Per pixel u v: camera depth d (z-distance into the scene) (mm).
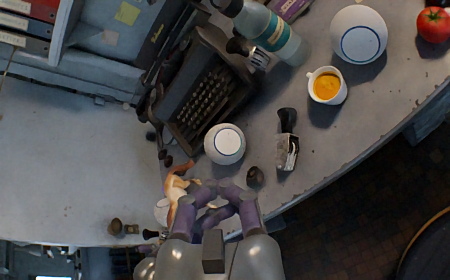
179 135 651
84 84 972
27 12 450
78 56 793
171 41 582
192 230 192
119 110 1095
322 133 365
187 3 518
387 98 283
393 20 283
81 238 590
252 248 150
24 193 540
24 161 602
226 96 543
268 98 485
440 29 192
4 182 503
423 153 690
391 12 286
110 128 984
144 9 811
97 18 762
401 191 732
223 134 470
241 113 547
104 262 1250
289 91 443
